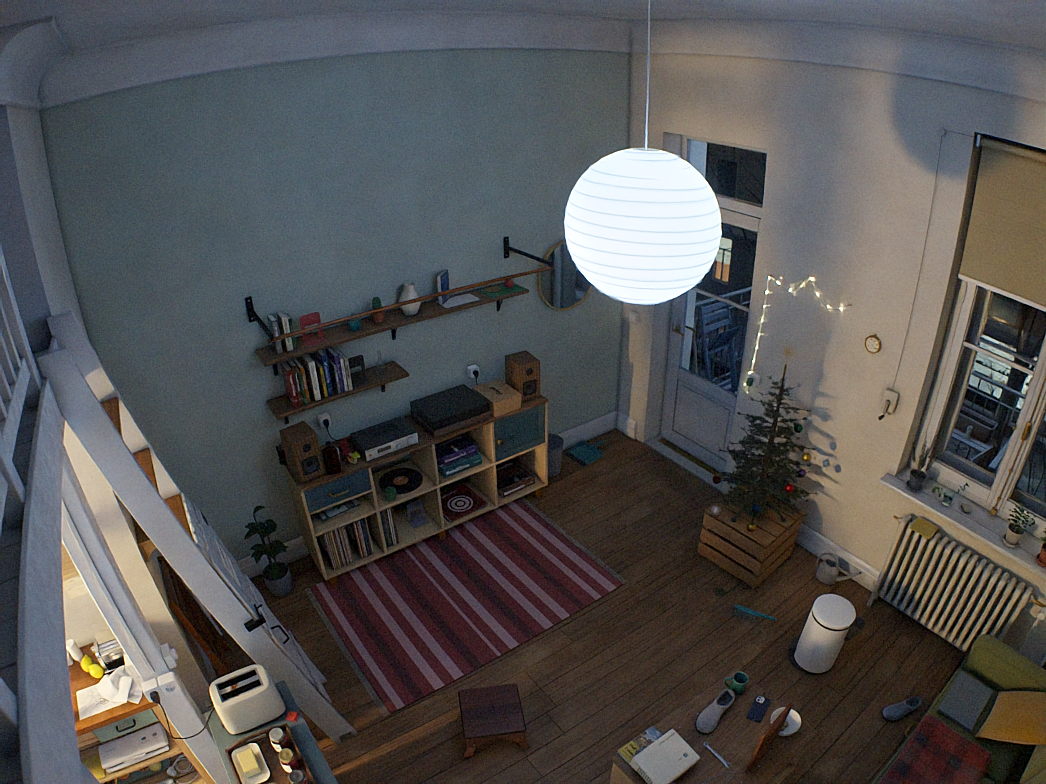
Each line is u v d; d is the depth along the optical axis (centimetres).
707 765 247.6
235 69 274.5
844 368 363.1
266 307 343.6
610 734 308.3
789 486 358.7
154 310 302.8
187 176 284.7
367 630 370.4
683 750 245.7
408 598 395.1
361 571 415.5
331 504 374.4
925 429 343.4
